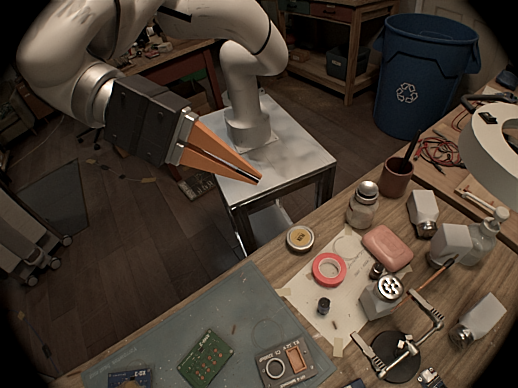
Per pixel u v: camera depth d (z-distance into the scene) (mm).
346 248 506
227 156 298
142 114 263
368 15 1784
